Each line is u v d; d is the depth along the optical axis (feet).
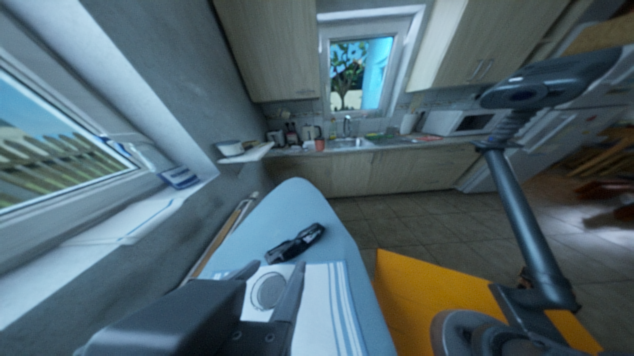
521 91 0.601
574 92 0.523
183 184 1.512
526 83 0.581
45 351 0.621
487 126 3.570
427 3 2.822
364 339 0.574
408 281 0.950
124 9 1.083
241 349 0.165
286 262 0.896
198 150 1.654
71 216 0.963
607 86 2.535
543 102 0.594
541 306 0.572
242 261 0.927
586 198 4.258
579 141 3.431
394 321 0.780
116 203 1.185
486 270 2.760
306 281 0.787
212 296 0.184
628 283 2.417
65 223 0.937
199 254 1.442
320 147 3.367
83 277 0.743
